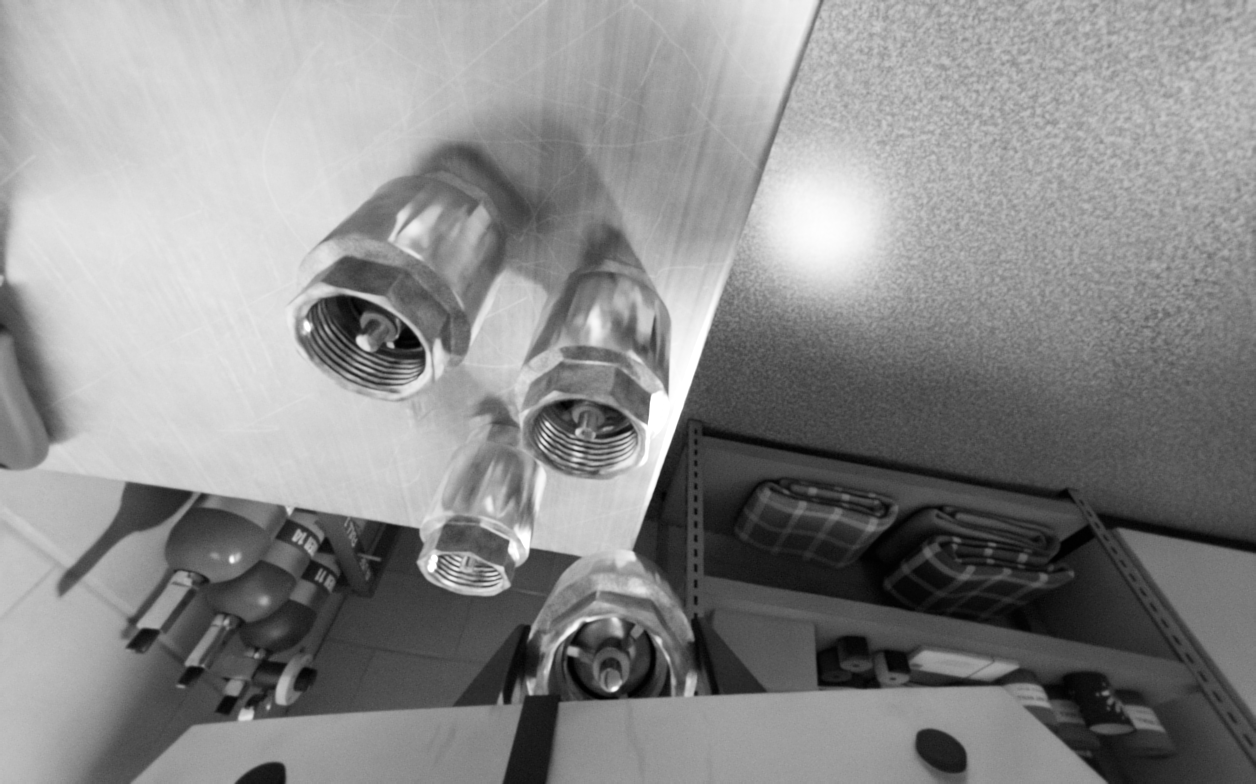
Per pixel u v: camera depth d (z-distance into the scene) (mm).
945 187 1027
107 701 740
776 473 1519
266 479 310
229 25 149
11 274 220
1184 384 1297
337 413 262
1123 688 1278
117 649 735
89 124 173
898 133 969
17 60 163
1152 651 1427
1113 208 1029
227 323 227
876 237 1108
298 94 159
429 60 150
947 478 1616
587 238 183
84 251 208
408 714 85
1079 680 1234
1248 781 1225
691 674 143
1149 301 1156
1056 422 1418
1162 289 1135
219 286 213
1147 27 845
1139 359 1259
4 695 609
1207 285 1122
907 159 998
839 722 81
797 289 1212
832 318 1257
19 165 186
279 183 180
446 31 144
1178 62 872
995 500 1513
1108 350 1249
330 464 293
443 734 81
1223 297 1137
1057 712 1274
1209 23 839
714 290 193
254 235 195
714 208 171
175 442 292
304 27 147
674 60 144
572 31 141
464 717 84
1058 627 1681
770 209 1088
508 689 128
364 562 997
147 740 828
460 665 1358
